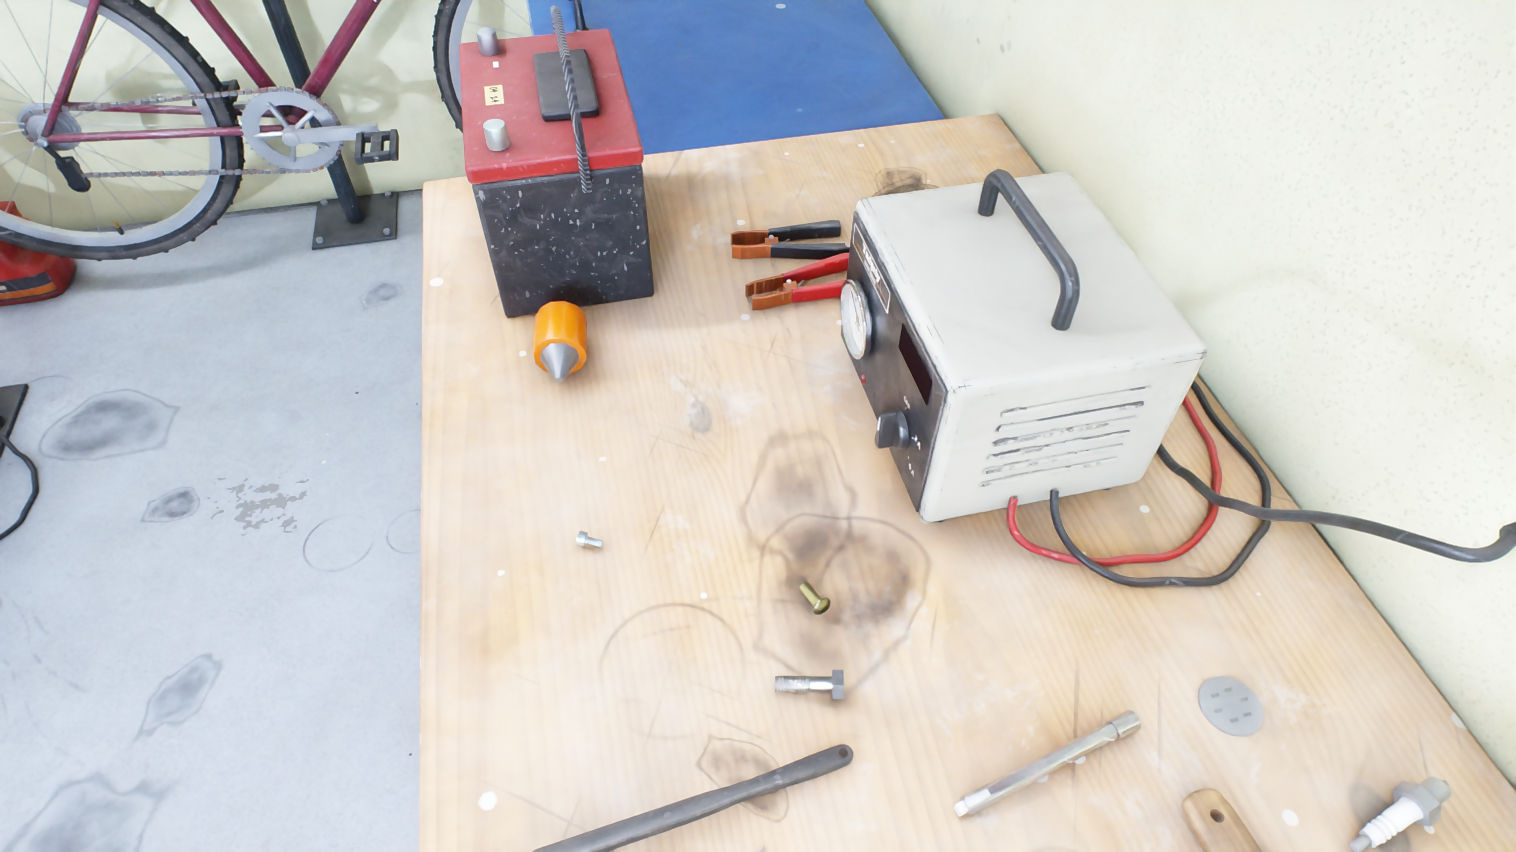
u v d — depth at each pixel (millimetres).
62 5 1953
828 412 727
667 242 868
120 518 1743
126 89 2104
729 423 719
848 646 593
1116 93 815
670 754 546
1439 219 531
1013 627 604
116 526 1731
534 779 535
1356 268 594
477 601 612
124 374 1992
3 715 1487
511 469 686
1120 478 652
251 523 1737
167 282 2194
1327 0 582
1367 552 623
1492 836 520
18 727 1474
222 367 2009
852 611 609
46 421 1901
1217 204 711
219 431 1888
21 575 1659
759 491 675
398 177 2415
